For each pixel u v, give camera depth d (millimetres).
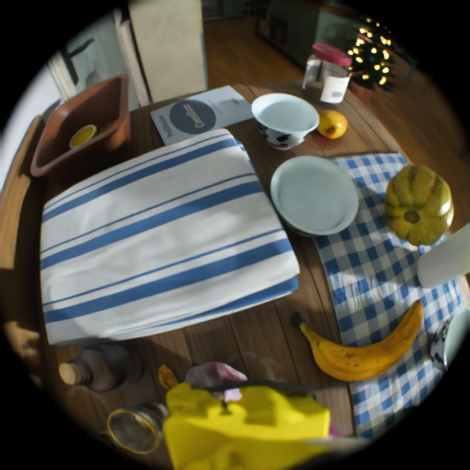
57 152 243
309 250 231
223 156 190
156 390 172
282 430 59
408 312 181
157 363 184
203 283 151
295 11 1478
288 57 2217
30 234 220
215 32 2788
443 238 230
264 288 156
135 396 167
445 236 233
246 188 177
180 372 181
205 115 316
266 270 152
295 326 199
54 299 142
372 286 209
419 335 179
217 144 197
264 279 150
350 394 164
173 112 323
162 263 158
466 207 1306
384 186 263
